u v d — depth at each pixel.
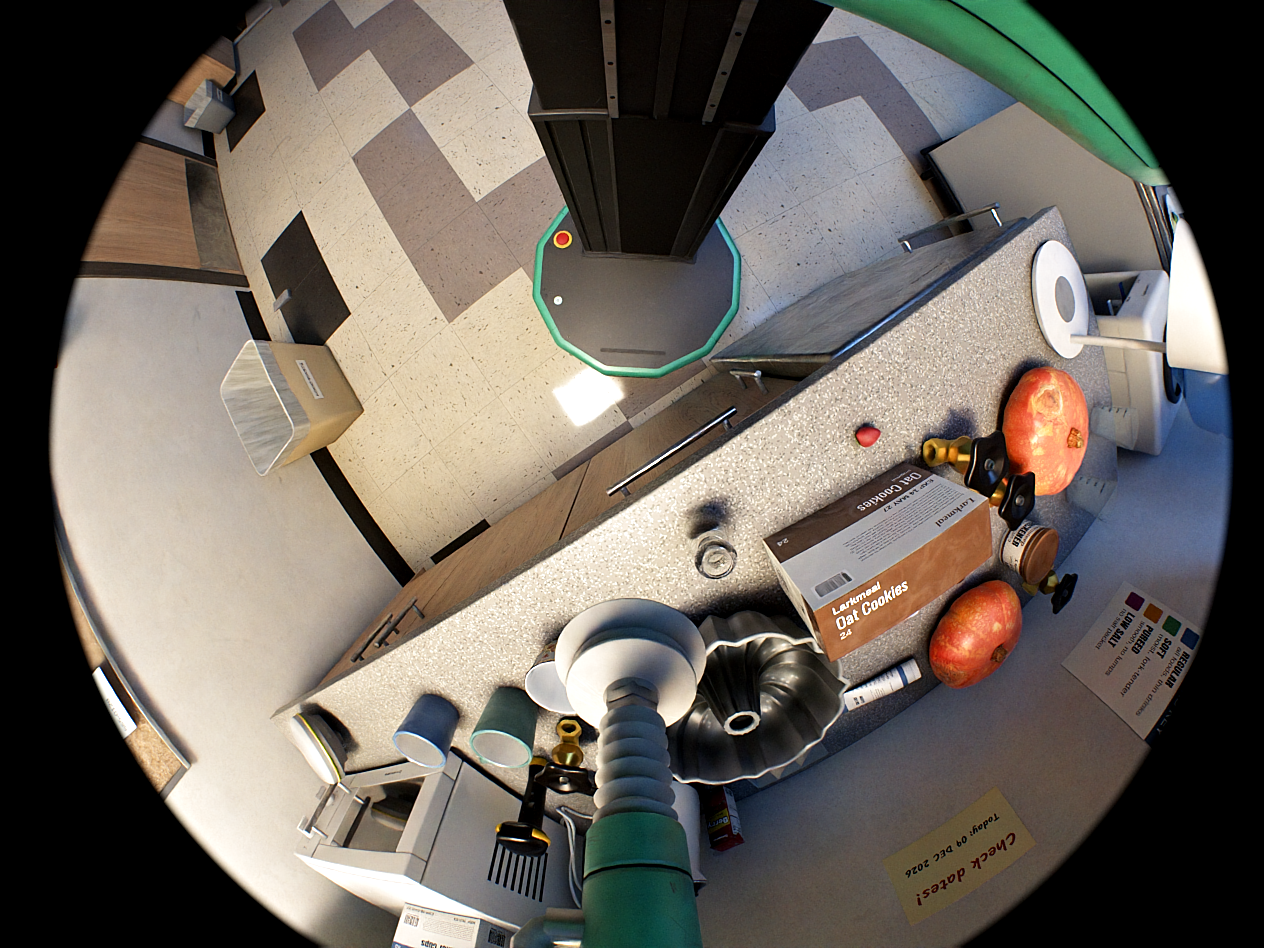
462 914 0.287
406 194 1.139
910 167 1.146
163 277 0.653
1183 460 0.312
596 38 0.225
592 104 0.337
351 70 0.960
